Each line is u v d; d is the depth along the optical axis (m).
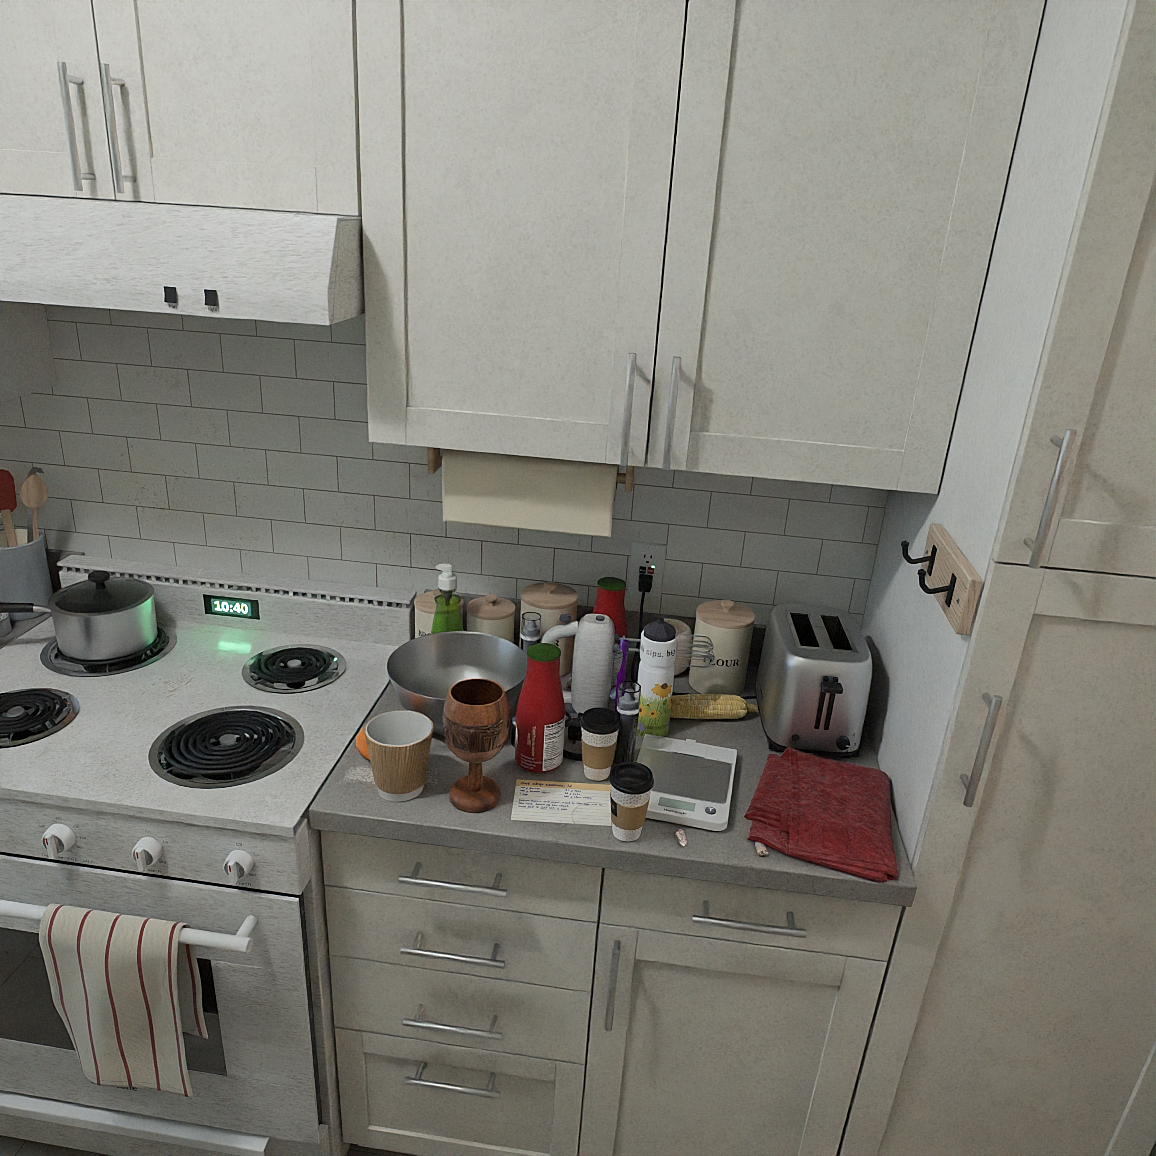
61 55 1.284
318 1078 1.583
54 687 1.622
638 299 1.318
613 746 1.440
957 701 1.204
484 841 1.338
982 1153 1.522
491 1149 1.658
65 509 1.934
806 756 1.498
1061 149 1.033
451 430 1.429
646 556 1.807
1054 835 1.266
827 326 1.308
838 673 1.490
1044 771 1.229
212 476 1.862
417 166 1.292
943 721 1.248
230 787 1.391
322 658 1.762
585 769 1.465
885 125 1.201
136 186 1.342
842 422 1.358
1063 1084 1.441
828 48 1.175
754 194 1.253
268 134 1.299
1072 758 1.217
